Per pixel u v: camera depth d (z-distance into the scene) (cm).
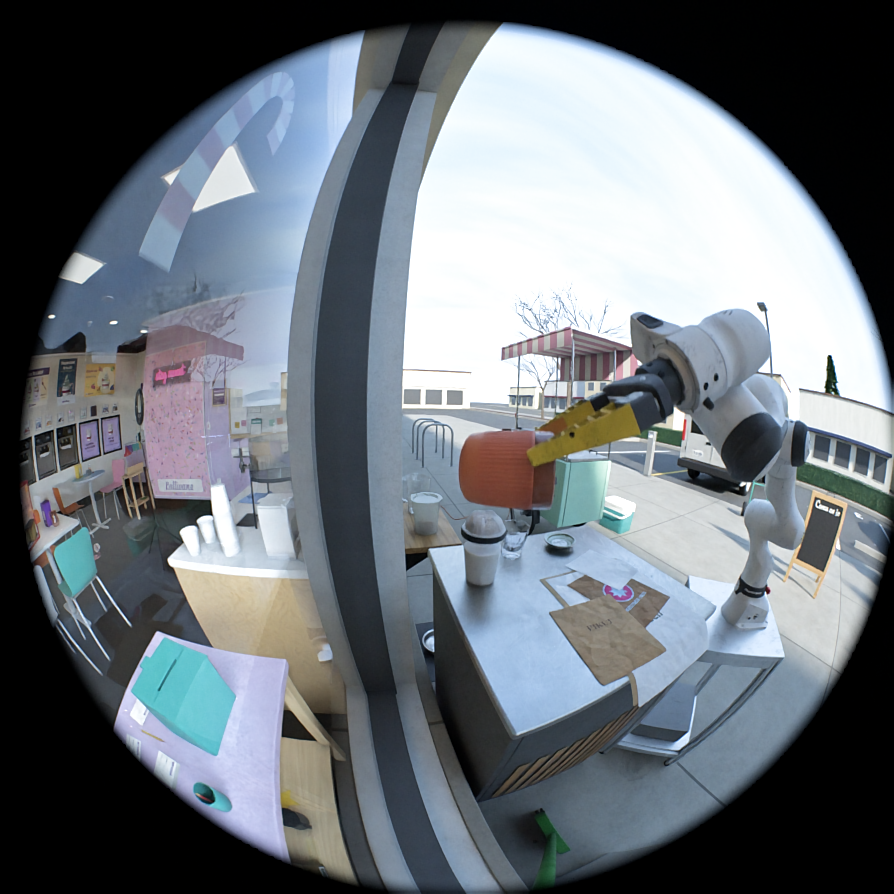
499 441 26.2
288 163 75.0
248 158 54.1
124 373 247.5
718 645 41.9
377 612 62.0
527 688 32.2
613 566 64.3
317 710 82.7
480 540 55.8
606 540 79.9
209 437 262.3
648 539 267.0
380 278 51.4
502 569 66.9
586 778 50.0
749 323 16.2
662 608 45.0
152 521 206.3
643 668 31.2
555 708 27.7
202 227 96.2
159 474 237.6
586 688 30.4
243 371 261.5
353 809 35.5
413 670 76.0
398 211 47.9
